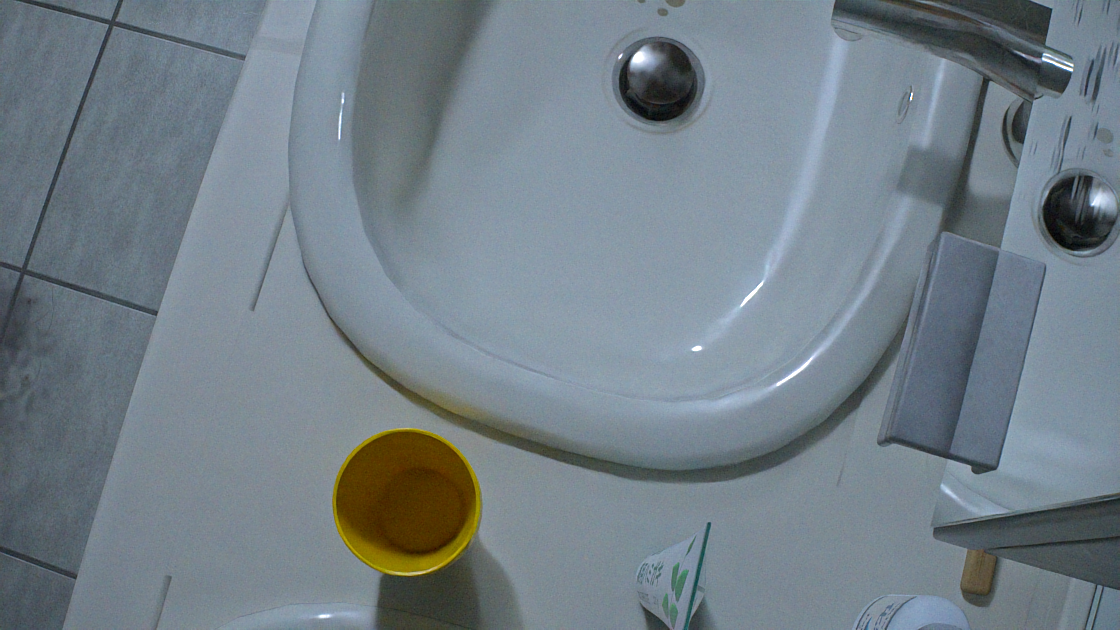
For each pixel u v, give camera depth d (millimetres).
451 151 1042
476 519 804
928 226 906
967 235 921
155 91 1780
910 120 932
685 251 1038
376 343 893
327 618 870
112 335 1736
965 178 926
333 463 899
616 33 1062
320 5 927
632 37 1063
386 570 800
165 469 897
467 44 1053
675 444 886
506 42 1057
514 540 893
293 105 920
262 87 932
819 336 897
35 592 1691
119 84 1781
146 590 886
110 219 1757
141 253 1751
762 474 899
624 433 886
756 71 1058
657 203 1044
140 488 895
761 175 1046
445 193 1037
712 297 1030
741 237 1038
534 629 885
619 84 1056
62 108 1777
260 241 918
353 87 920
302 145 911
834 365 893
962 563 892
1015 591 889
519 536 893
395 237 989
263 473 897
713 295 1030
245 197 922
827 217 1025
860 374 895
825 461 900
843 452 901
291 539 892
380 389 905
